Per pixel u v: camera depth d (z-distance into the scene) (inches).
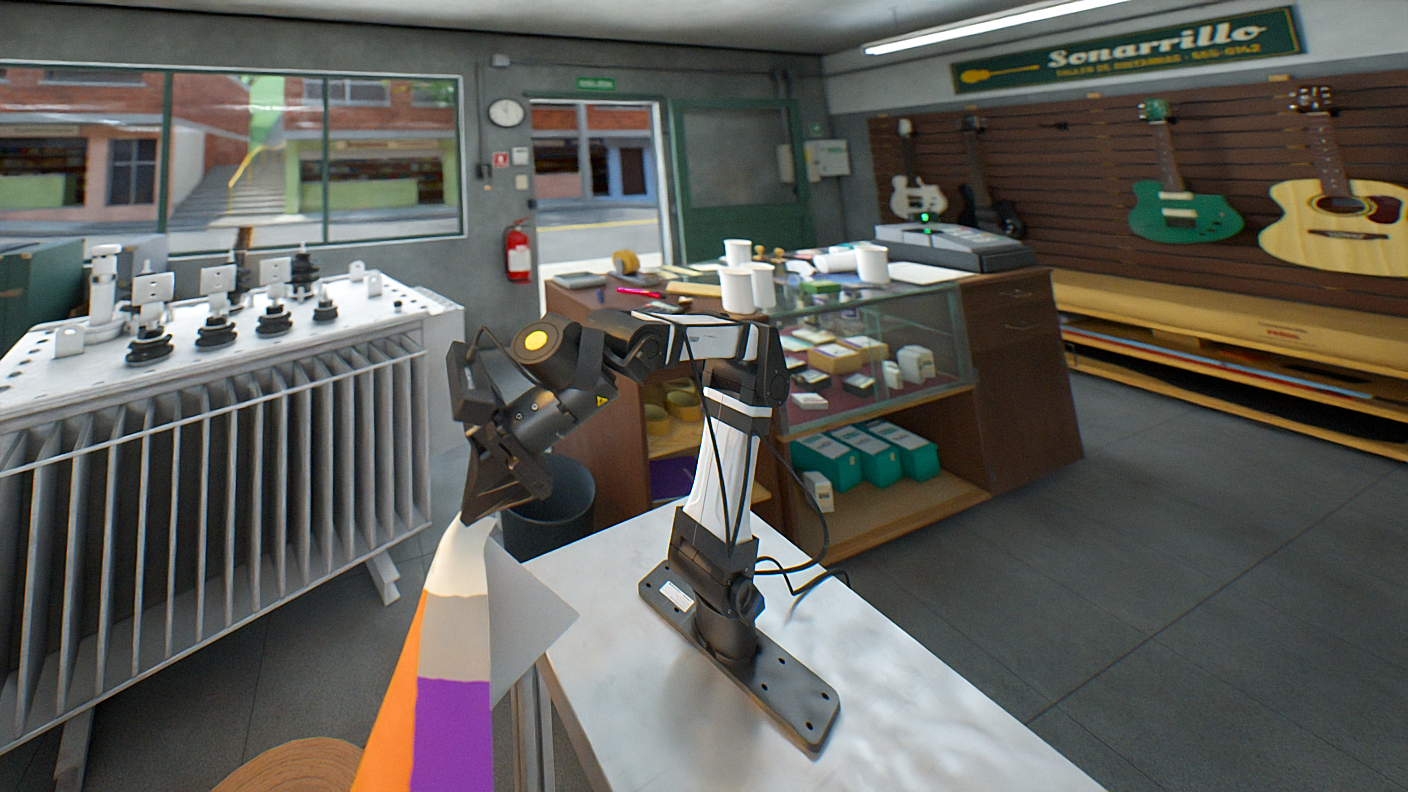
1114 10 96.40
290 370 47.94
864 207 143.89
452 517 57.67
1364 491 58.19
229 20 100.94
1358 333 64.43
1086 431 71.92
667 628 20.75
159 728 36.61
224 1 91.83
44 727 30.84
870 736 16.73
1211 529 53.03
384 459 47.46
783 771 15.84
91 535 37.97
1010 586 46.72
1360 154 72.23
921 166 128.14
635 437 44.57
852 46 143.93
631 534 26.00
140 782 33.40
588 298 56.45
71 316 80.46
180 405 39.54
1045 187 105.17
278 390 43.47
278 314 50.24
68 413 38.09
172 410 41.99
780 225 130.51
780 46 141.55
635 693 18.26
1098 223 97.70
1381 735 34.29
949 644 41.37
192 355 44.84
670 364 18.58
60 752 33.62
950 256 65.86
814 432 48.79
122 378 40.23
